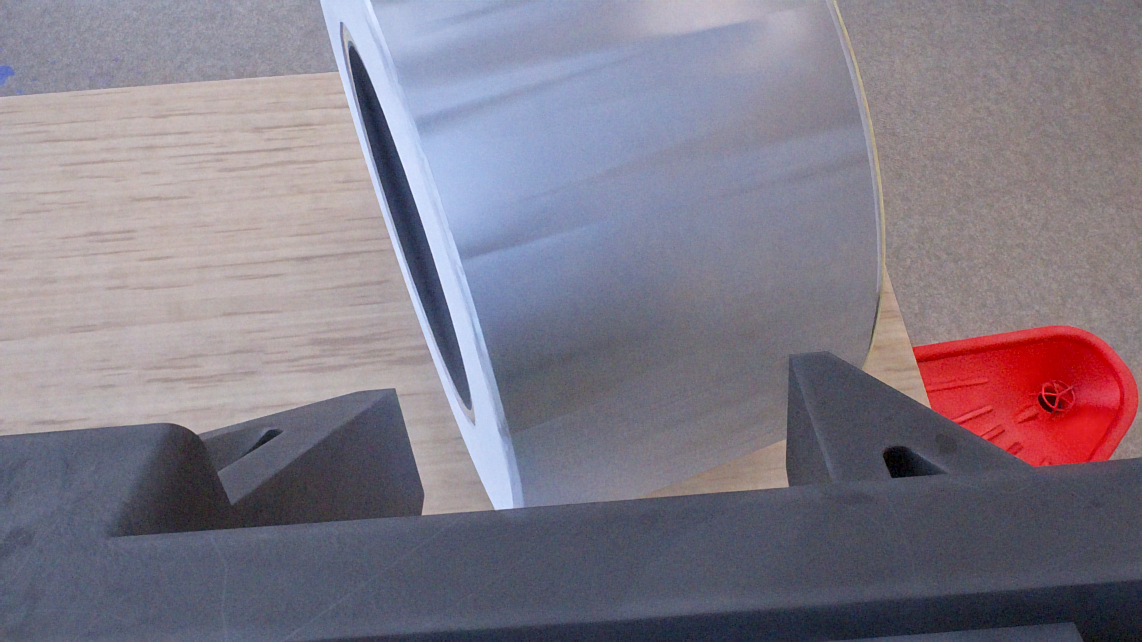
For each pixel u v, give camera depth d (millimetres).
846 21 1498
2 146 221
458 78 104
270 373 197
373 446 89
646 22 109
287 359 199
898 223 1319
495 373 109
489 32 105
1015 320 1254
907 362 205
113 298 203
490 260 105
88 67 1383
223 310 203
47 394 192
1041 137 1406
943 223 1323
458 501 186
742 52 111
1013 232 1322
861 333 128
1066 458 751
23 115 225
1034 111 1429
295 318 203
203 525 54
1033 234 1322
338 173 222
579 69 106
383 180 179
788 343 124
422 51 104
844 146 115
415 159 103
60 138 223
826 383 92
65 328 200
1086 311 1267
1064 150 1396
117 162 220
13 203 214
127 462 51
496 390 111
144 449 52
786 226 115
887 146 1383
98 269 207
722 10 111
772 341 122
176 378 196
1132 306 1274
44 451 53
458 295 107
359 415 86
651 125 108
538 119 105
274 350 200
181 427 54
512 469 120
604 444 122
